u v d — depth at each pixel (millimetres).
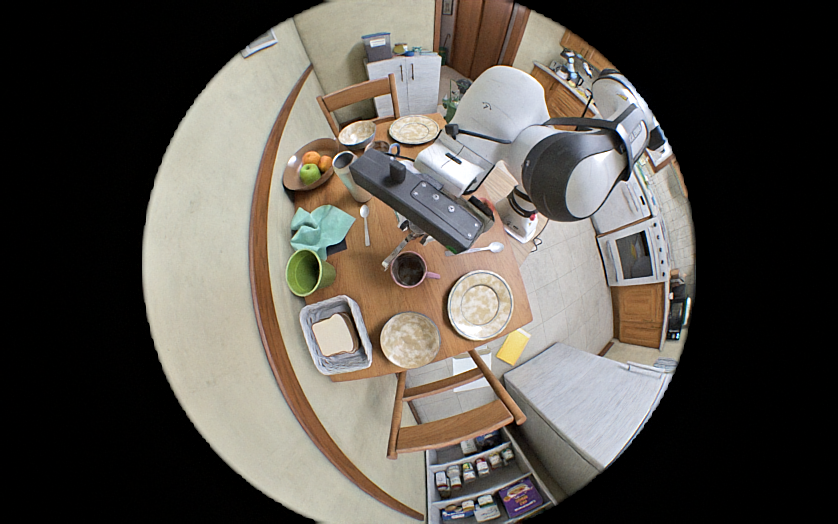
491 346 1097
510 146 160
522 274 1177
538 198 126
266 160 311
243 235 244
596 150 64
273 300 306
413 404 1027
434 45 637
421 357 373
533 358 1025
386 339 375
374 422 478
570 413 373
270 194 354
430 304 428
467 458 576
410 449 230
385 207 469
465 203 236
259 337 225
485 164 170
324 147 467
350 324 381
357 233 458
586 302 1129
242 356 163
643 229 531
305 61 407
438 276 364
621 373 309
